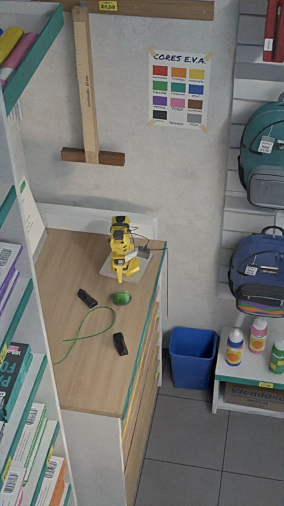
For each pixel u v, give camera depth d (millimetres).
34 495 1956
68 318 2416
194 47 2284
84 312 2434
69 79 2458
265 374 2986
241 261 2596
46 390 2027
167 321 3254
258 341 3002
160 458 3036
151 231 2676
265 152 2236
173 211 2785
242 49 2233
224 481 2951
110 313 2428
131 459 2698
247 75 2288
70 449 2354
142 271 2555
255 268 2588
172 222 2826
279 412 3129
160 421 3172
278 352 2885
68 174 2758
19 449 1941
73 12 2199
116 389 2194
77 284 2535
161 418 3184
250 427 3139
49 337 2355
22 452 1934
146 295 2488
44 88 2504
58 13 2085
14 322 1604
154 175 2679
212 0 2165
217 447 3069
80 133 2610
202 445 3078
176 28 2251
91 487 2513
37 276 2569
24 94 2538
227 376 2982
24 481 1958
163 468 3001
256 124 2191
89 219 2695
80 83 2369
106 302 2467
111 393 2184
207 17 2187
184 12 2190
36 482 1985
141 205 2796
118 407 2145
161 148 2586
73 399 2170
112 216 2695
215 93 2385
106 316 2419
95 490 2523
